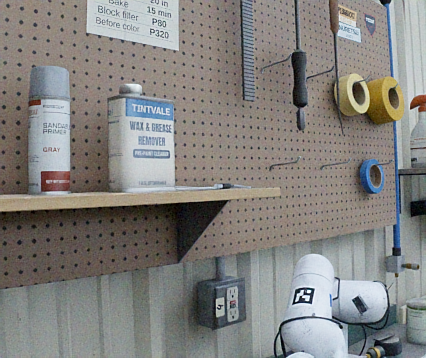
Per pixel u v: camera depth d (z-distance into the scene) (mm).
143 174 790
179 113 1018
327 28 1428
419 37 2050
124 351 962
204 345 1114
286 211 1248
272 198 1212
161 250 966
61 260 814
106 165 889
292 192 1269
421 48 2048
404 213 1854
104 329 929
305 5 1356
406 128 1872
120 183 770
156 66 982
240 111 1148
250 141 1167
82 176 853
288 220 1252
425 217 1992
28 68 790
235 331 1188
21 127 777
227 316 1054
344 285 914
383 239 1729
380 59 1649
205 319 1055
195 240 950
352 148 1487
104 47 897
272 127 1226
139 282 989
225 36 1126
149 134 804
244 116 1157
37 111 698
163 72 994
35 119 698
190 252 1019
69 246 827
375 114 1519
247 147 1158
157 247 960
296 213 1276
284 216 1241
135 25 948
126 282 978
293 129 1286
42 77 702
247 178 1153
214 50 1099
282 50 1271
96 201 654
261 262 1268
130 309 980
